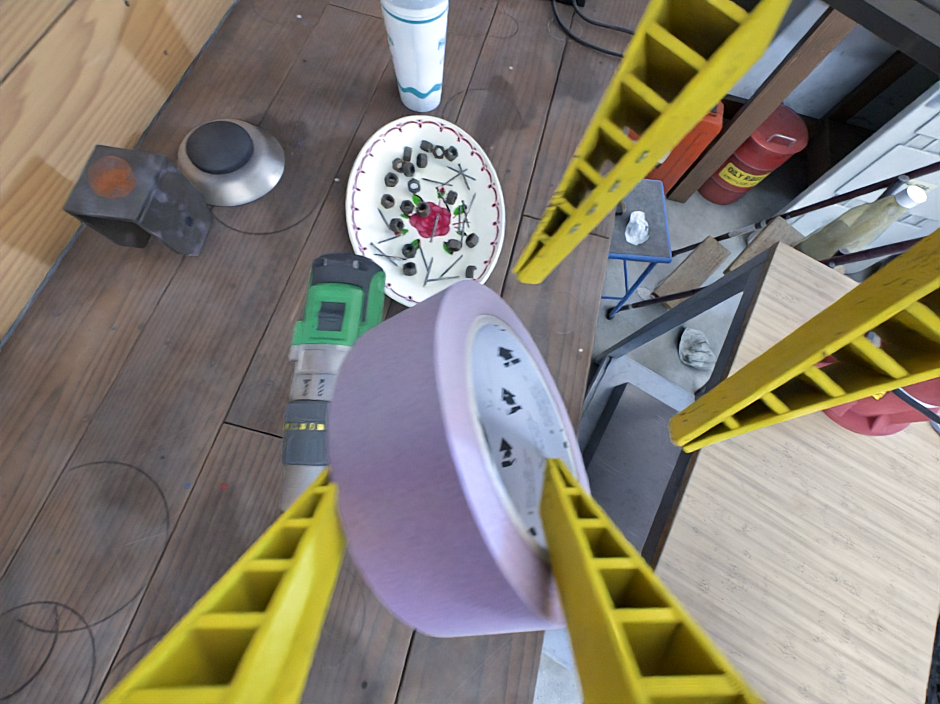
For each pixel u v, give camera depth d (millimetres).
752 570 520
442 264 505
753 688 479
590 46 658
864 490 567
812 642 501
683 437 93
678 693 51
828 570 529
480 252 507
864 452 584
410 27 463
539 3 686
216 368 450
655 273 1649
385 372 90
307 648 72
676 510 537
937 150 1192
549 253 104
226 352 457
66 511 395
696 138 1436
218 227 503
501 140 587
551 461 99
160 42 522
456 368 89
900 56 1453
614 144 94
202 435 427
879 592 526
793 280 666
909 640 512
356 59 610
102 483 405
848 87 1629
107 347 446
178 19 538
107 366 440
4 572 376
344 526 86
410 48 489
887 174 1283
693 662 59
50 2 400
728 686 52
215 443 426
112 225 436
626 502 1118
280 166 535
